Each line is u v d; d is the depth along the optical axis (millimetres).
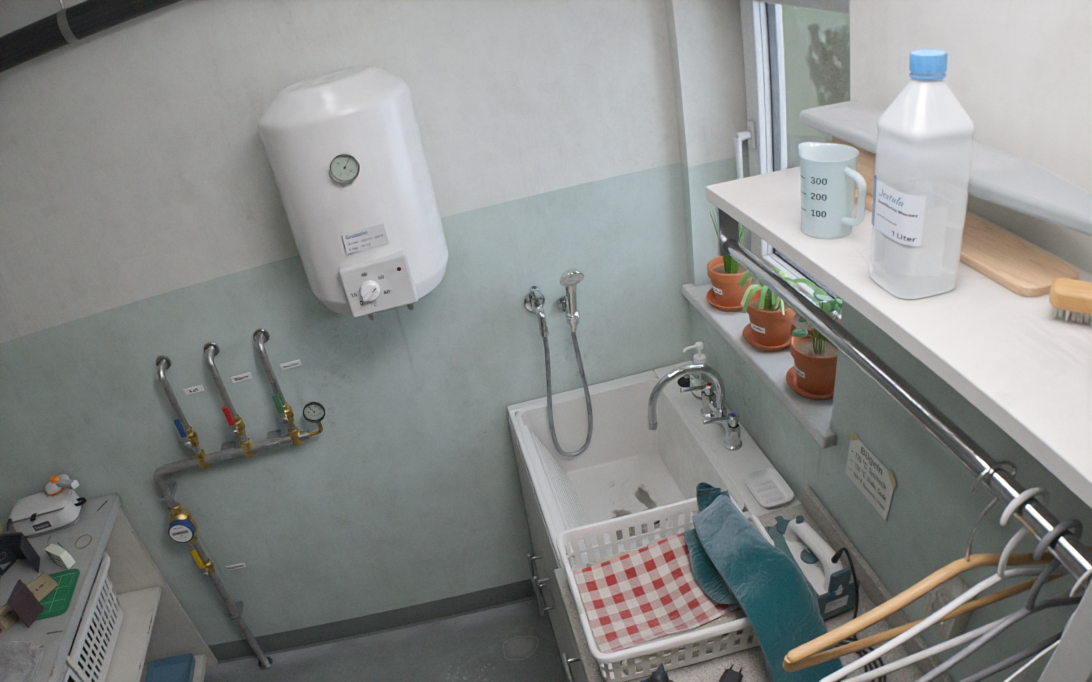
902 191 635
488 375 2115
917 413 675
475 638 2543
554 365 2112
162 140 1695
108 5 1420
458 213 1850
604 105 1718
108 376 2032
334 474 2271
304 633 2667
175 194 1770
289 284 1924
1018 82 667
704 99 1670
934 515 1041
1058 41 592
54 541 2111
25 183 1718
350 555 2462
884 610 664
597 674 1320
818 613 1124
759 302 1535
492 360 2089
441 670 2463
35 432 2117
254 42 1591
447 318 2009
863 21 912
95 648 2107
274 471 2250
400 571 2519
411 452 2245
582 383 2077
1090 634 324
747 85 1604
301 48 1606
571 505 1955
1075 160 619
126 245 1830
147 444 2166
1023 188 615
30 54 1467
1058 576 673
